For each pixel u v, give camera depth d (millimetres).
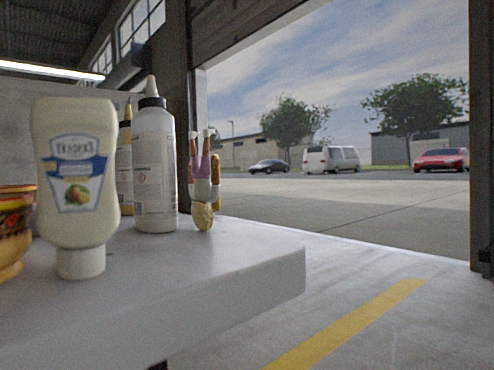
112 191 194
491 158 1597
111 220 192
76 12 7638
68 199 185
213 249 245
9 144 3261
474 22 1654
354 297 1438
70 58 10665
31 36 8722
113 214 194
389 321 1211
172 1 4645
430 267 1794
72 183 185
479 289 1469
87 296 162
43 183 184
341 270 1806
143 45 5319
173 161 323
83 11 7591
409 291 1479
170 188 317
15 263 207
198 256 227
